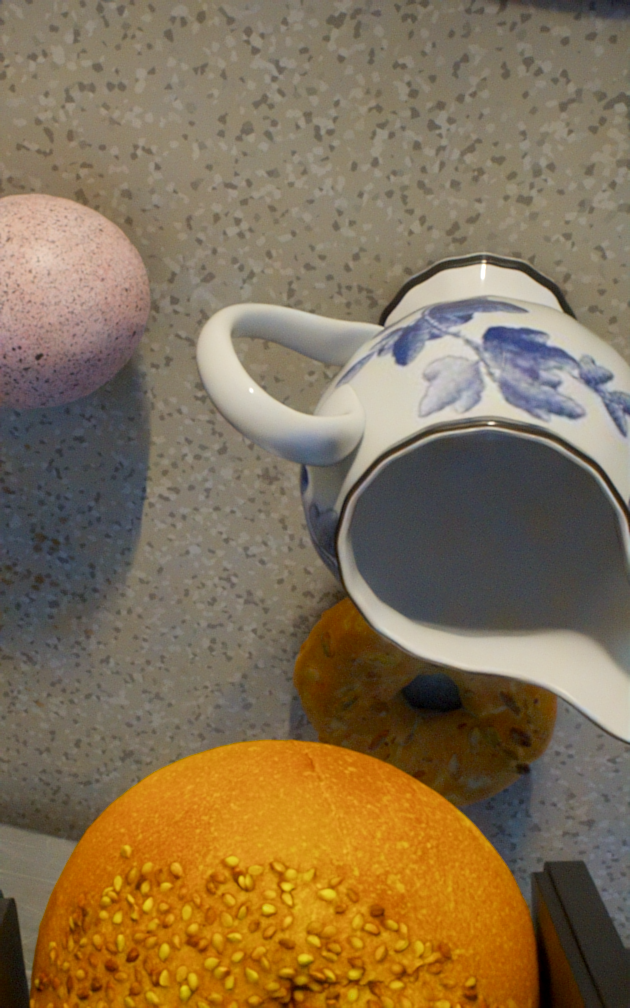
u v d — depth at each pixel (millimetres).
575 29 344
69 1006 181
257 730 484
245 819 176
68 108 376
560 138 358
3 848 500
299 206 379
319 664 434
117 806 189
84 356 358
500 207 370
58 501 446
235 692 476
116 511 444
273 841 174
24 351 353
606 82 349
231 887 172
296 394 410
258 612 456
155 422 424
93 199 388
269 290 394
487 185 367
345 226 380
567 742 462
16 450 438
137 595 461
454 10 346
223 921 171
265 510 434
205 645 467
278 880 172
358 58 356
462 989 172
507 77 352
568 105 353
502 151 362
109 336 358
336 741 444
